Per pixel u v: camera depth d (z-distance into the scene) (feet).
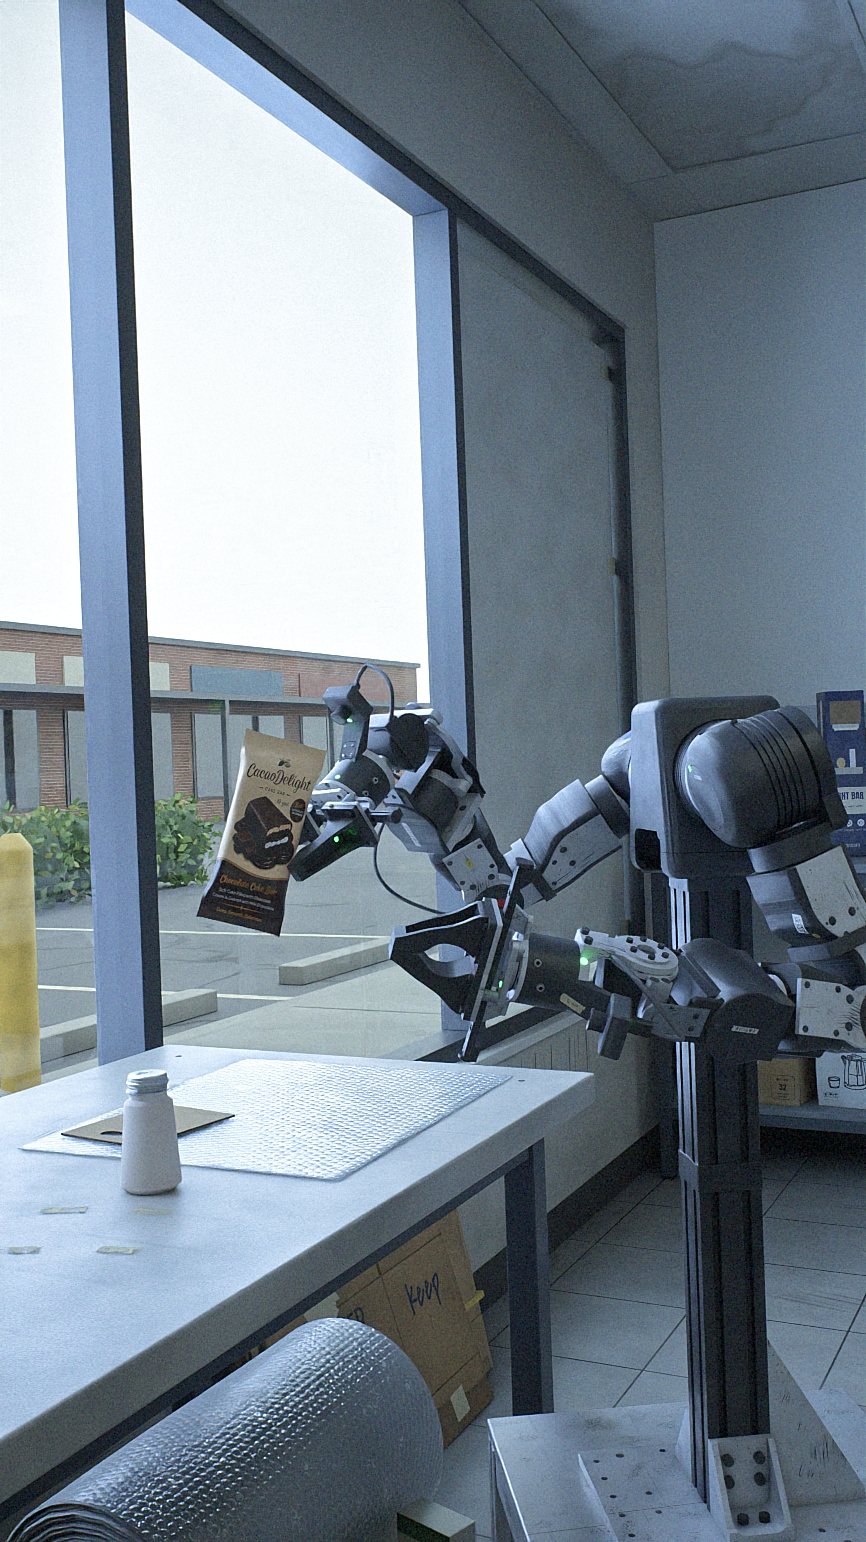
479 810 4.890
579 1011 3.575
